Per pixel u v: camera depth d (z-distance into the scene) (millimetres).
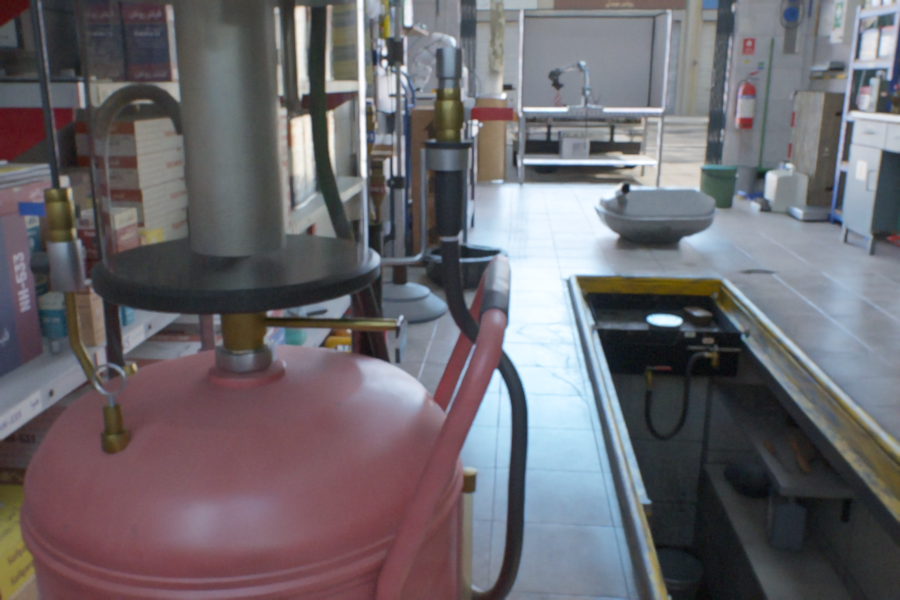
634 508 1975
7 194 929
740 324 3867
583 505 2071
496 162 8485
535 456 2340
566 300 3998
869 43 5626
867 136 5063
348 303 2843
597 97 8973
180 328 1718
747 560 3578
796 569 3473
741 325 3850
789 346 3211
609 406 2594
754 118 7712
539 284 4309
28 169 992
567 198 7446
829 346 3317
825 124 6456
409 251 4656
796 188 6597
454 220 777
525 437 812
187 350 1573
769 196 6773
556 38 8837
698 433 4505
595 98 8977
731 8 7609
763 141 7720
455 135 758
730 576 3888
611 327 4021
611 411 2558
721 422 4366
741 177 7567
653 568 1733
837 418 2691
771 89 7631
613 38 8805
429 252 4385
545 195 7636
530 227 5974
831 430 2700
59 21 1424
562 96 8991
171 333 1723
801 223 6177
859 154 5175
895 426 2551
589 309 4184
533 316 3727
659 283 4313
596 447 2398
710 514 4304
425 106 4823
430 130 4501
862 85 6124
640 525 1900
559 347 3296
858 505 3239
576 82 8944
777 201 6637
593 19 8766
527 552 1864
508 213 6598
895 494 2274
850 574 3298
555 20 8790
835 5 6735
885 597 2989
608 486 2169
